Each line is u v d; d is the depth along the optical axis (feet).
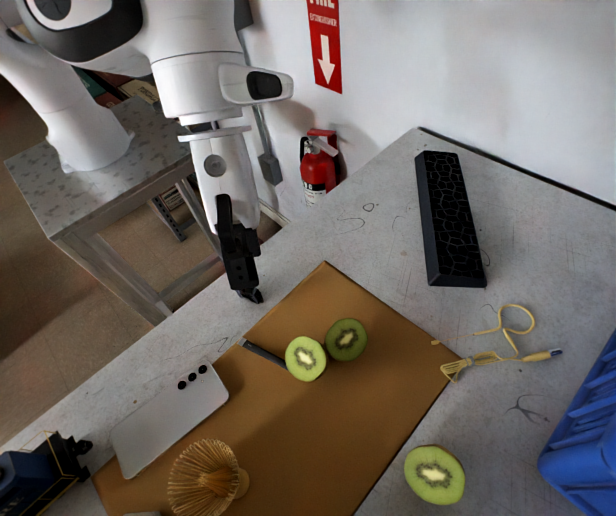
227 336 1.631
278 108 3.723
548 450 1.148
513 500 1.141
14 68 2.020
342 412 1.366
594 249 1.668
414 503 1.169
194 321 1.703
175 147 2.650
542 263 1.658
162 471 1.320
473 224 1.786
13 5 1.866
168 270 5.688
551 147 1.889
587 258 1.644
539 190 1.937
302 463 1.278
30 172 2.690
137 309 3.079
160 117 2.956
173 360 1.592
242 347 1.586
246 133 4.742
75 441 1.428
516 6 1.611
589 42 1.499
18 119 9.682
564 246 1.699
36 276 5.974
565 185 1.962
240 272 1.177
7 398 4.680
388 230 1.898
